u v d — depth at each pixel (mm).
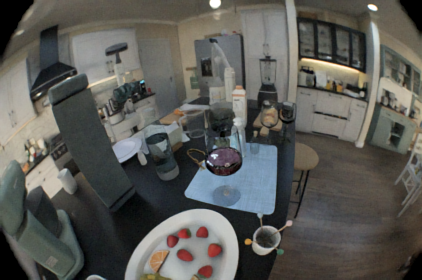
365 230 729
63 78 943
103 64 1522
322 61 1826
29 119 659
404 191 710
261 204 403
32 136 815
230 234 313
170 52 3043
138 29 2064
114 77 2020
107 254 251
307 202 1276
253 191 450
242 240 314
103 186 348
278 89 2293
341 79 1984
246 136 756
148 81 2763
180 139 733
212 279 225
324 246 815
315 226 1019
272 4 1782
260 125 814
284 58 1949
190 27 2824
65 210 347
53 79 807
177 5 1783
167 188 492
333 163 1687
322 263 684
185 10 2113
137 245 299
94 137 310
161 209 414
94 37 1183
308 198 1315
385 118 1408
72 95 238
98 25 1296
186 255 261
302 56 1972
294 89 2107
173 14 2216
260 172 521
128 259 255
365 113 1598
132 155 653
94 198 434
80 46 1054
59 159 1015
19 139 561
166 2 1552
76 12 614
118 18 1522
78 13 668
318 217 1090
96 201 422
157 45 2665
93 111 294
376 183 1131
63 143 1063
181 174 552
